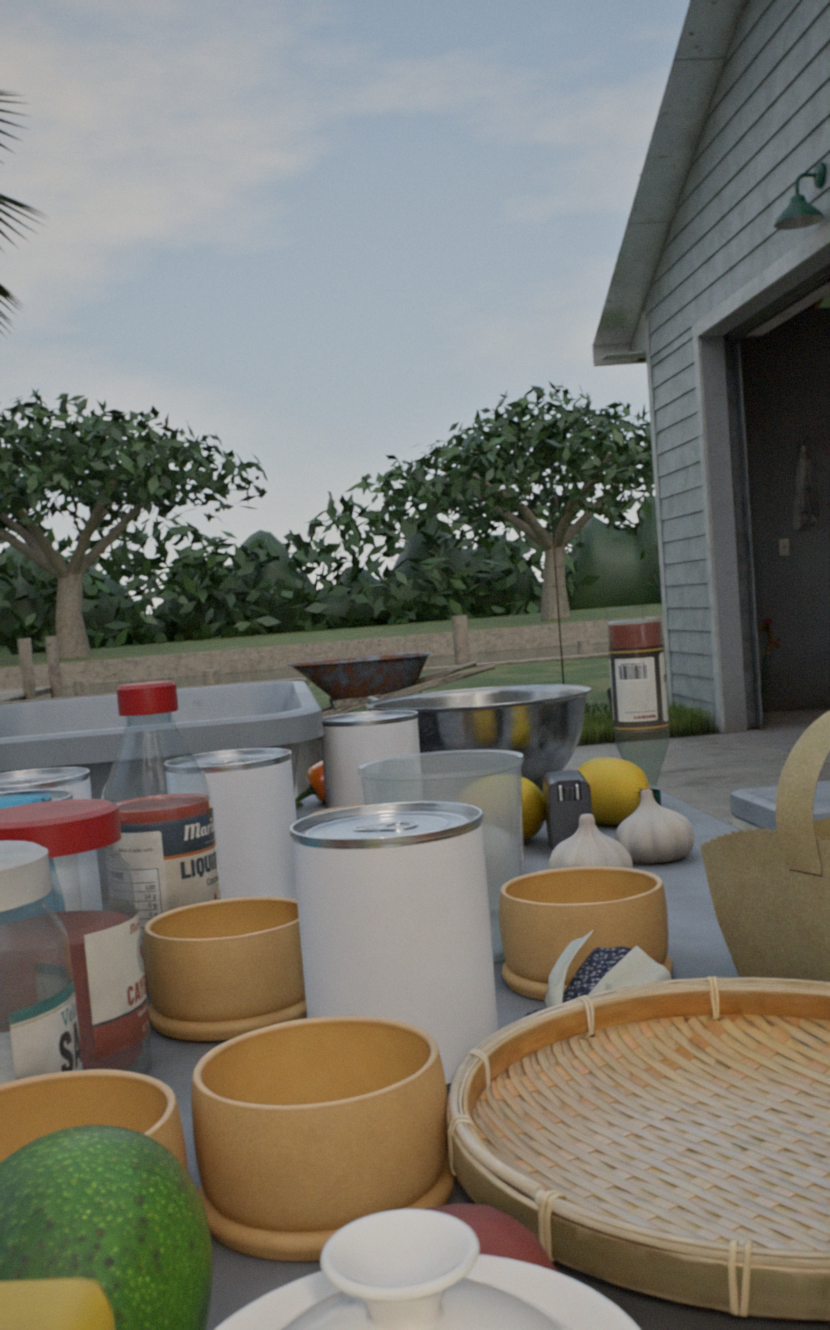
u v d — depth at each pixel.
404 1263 0.224
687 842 0.875
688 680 8.197
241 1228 0.382
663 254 7.966
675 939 0.688
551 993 0.532
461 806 0.534
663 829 0.869
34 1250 0.275
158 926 0.625
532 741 1.113
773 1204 0.385
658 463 8.459
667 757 6.696
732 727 7.565
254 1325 0.247
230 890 0.748
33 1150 0.303
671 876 0.838
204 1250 0.302
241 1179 0.379
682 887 0.805
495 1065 0.449
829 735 0.532
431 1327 0.215
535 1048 0.472
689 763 6.408
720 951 0.659
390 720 0.965
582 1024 0.488
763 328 7.336
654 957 0.602
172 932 0.637
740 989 0.500
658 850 0.868
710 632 7.667
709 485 7.463
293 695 1.109
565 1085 0.470
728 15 6.355
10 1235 0.279
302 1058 0.454
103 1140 0.306
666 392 8.139
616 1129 0.443
